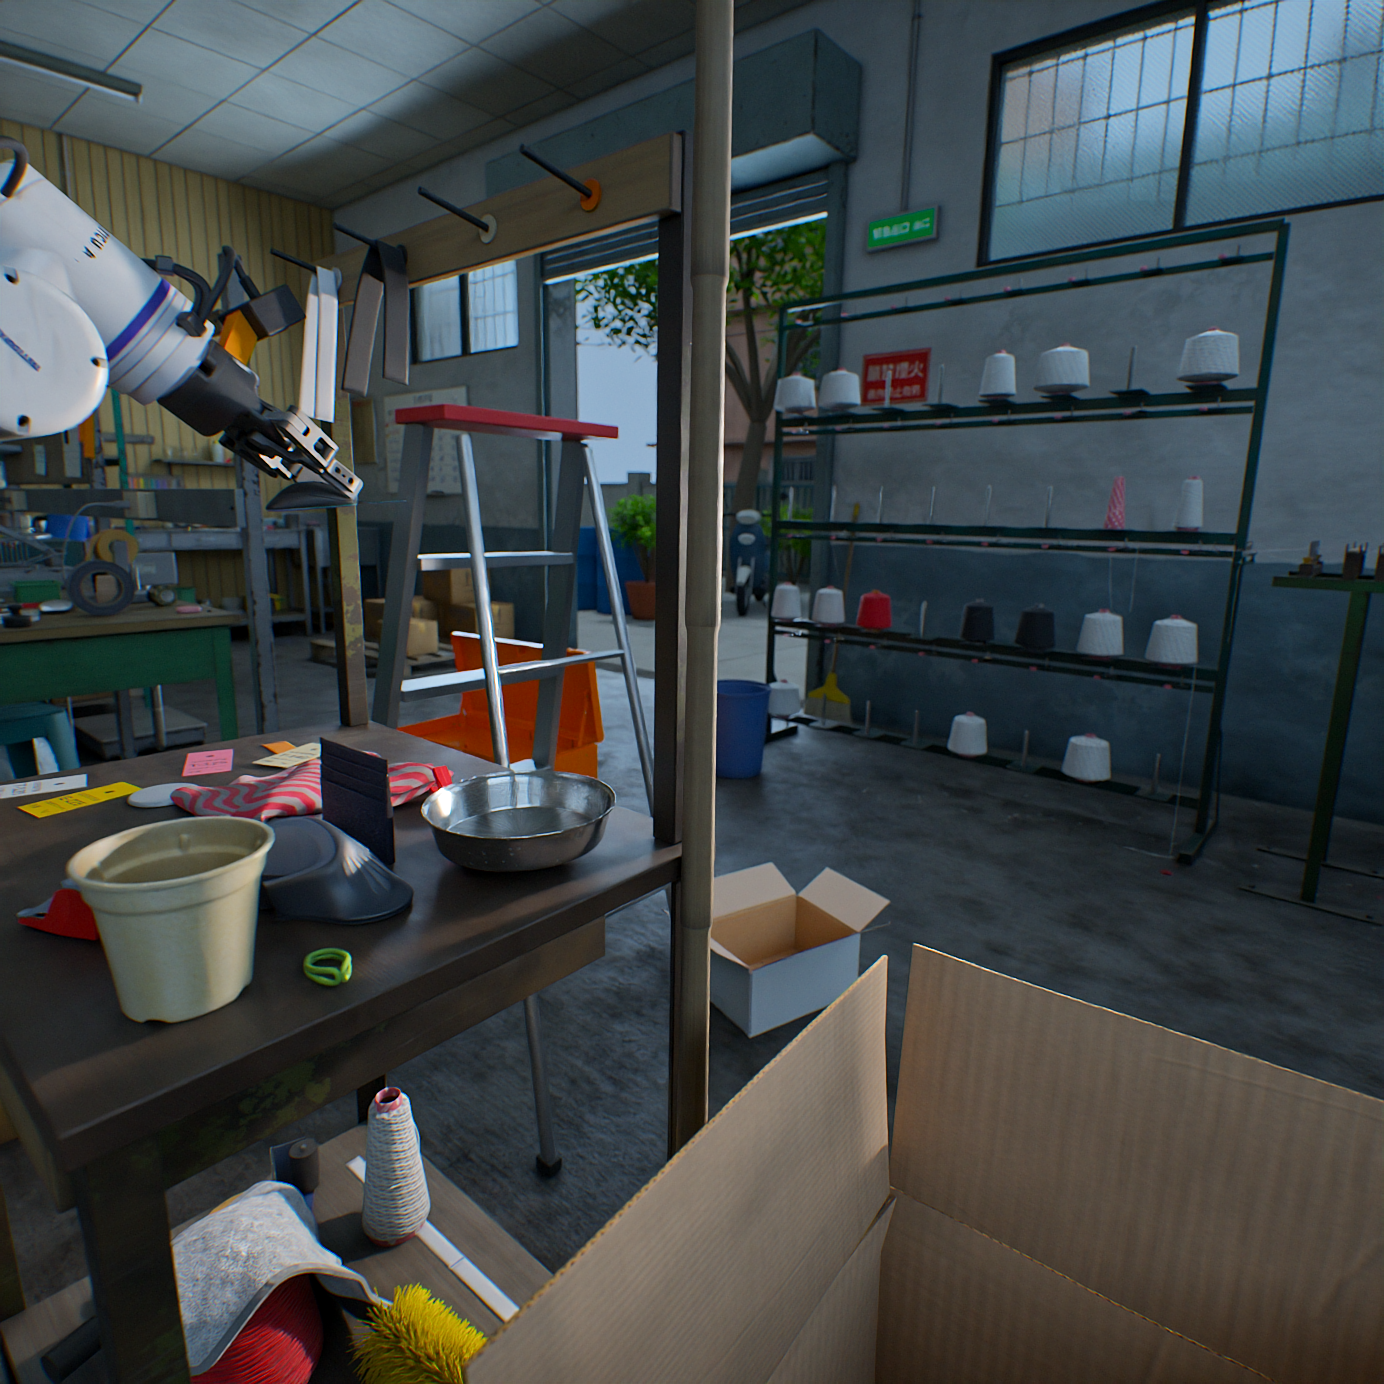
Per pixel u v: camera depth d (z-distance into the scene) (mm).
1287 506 3096
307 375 882
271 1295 746
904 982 1947
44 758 2848
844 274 4122
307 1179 1016
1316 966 2063
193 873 490
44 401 517
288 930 535
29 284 504
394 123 5444
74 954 501
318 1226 977
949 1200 631
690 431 592
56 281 629
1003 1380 622
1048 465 3619
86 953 503
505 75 4810
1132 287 3327
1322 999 1920
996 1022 601
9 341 500
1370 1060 1703
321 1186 1034
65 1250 1203
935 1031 629
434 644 5419
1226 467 3202
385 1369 771
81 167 5771
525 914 561
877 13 3846
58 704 3885
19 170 583
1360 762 3055
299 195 6765
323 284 863
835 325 4135
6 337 499
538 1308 351
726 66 544
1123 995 1918
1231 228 2546
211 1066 405
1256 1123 511
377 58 4648
